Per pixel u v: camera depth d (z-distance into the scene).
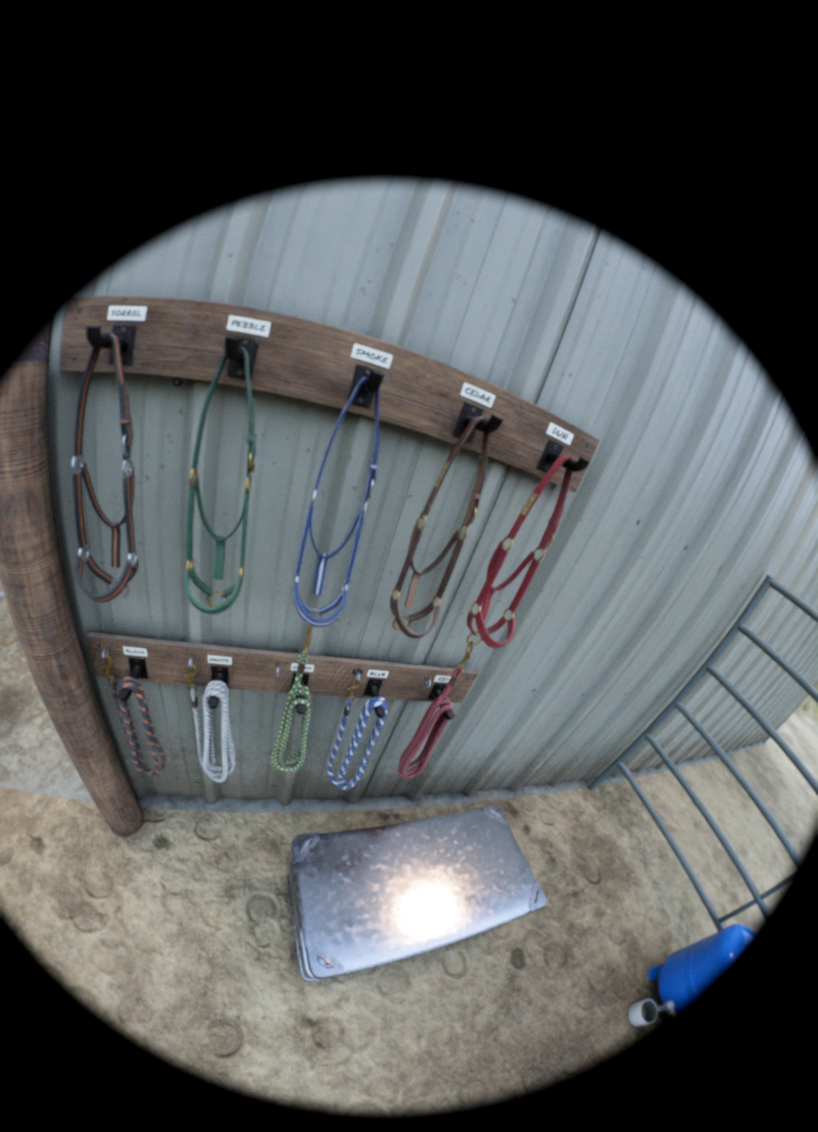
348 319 0.512
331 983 0.928
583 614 1.097
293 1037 0.756
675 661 1.433
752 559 1.120
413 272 0.452
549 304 0.513
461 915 0.932
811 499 0.975
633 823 1.827
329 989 0.910
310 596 0.851
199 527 0.667
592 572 0.992
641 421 0.714
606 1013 0.934
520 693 1.283
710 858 1.696
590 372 0.628
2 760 1.061
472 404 0.602
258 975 0.886
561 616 1.081
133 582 0.731
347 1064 0.721
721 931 0.903
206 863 1.127
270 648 0.926
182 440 0.582
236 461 0.633
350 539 0.782
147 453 0.575
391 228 0.413
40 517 0.471
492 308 0.528
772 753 3.170
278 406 0.587
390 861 1.024
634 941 1.215
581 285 0.500
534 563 0.785
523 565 0.816
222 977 0.845
